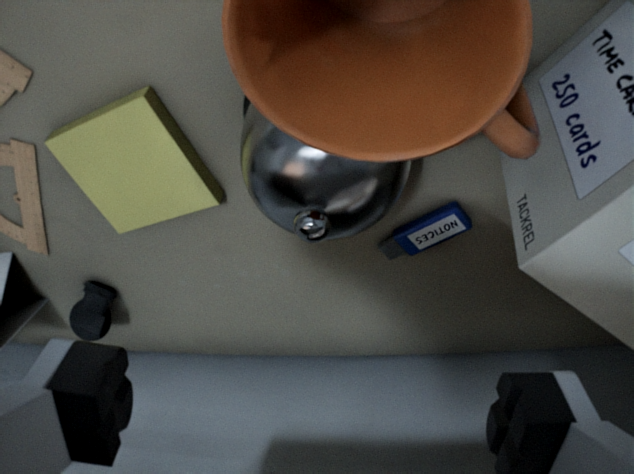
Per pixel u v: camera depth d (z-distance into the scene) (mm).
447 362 411
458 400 386
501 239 320
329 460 371
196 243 352
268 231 337
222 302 392
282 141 216
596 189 174
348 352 418
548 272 190
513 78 145
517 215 205
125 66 265
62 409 88
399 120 179
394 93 190
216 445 393
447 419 377
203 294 388
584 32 219
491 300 359
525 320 371
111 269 382
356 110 184
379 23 229
